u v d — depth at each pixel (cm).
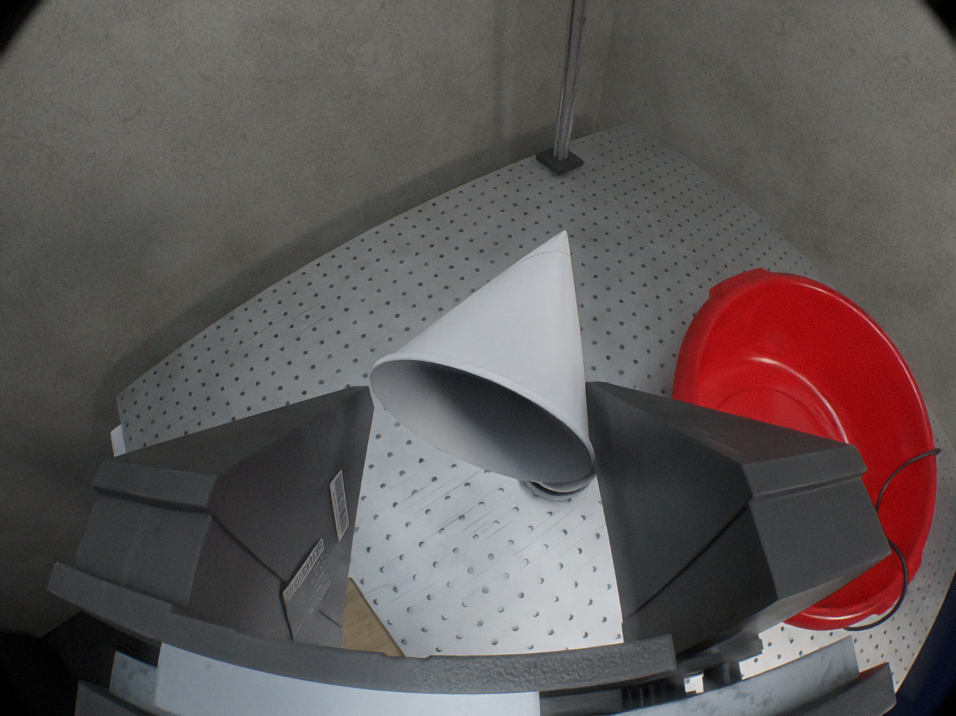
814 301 42.1
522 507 44.2
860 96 40.2
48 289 42.3
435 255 60.2
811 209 62.3
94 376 59.2
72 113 29.6
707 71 63.4
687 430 7.0
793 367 50.2
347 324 55.0
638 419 9.1
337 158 65.9
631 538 9.2
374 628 36.9
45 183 32.5
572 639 37.4
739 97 61.5
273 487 6.6
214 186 54.4
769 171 66.1
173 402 49.8
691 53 63.4
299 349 53.4
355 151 67.1
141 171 43.7
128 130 37.9
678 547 6.7
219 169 52.9
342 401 10.9
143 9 26.8
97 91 30.4
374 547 42.2
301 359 52.7
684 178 69.8
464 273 58.6
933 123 30.6
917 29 23.0
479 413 17.0
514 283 13.9
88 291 48.8
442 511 44.1
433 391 16.3
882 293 55.9
